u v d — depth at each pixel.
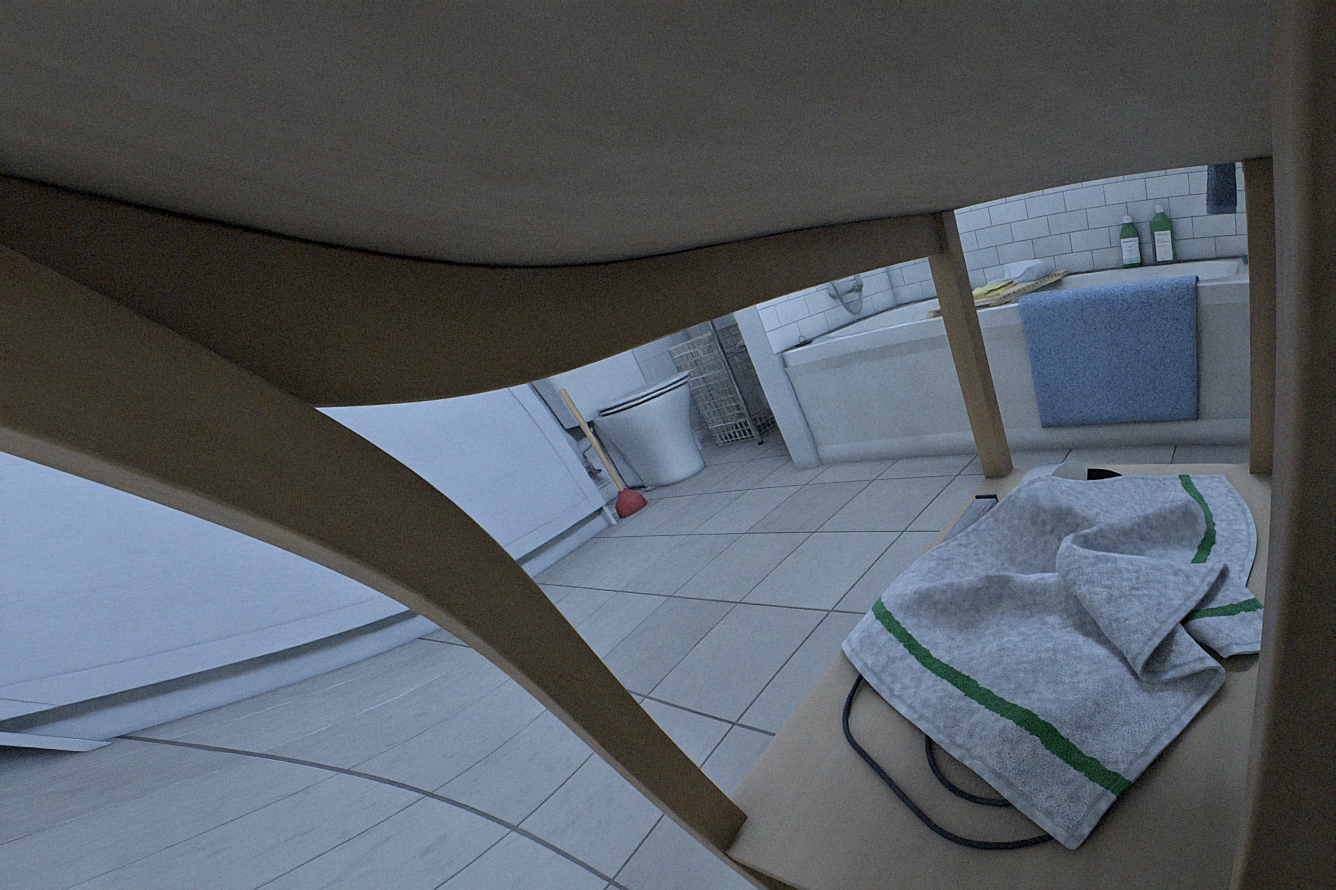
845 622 0.990
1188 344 1.227
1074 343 1.302
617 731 0.298
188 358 0.175
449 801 0.737
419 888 0.612
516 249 0.214
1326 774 0.096
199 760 0.951
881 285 1.984
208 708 1.116
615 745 0.296
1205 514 0.670
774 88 0.124
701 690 0.887
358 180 0.150
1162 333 1.231
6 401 0.163
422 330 0.213
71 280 0.168
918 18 0.106
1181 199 1.599
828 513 1.430
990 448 0.854
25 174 0.171
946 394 1.508
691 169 0.168
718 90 0.118
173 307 0.180
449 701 0.989
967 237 1.851
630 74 0.107
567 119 0.120
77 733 1.056
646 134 0.133
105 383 0.169
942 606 0.573
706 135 0.143
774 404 1.649
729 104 0.127
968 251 1.888
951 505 1.328
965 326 0.730
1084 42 0.137
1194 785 0.382
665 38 0.097
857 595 1.061
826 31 0.104
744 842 0.386
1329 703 0.084
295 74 0.111
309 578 1.144
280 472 0.183
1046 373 1.371
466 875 0.614
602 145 0.135
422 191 0.155
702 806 0.363
